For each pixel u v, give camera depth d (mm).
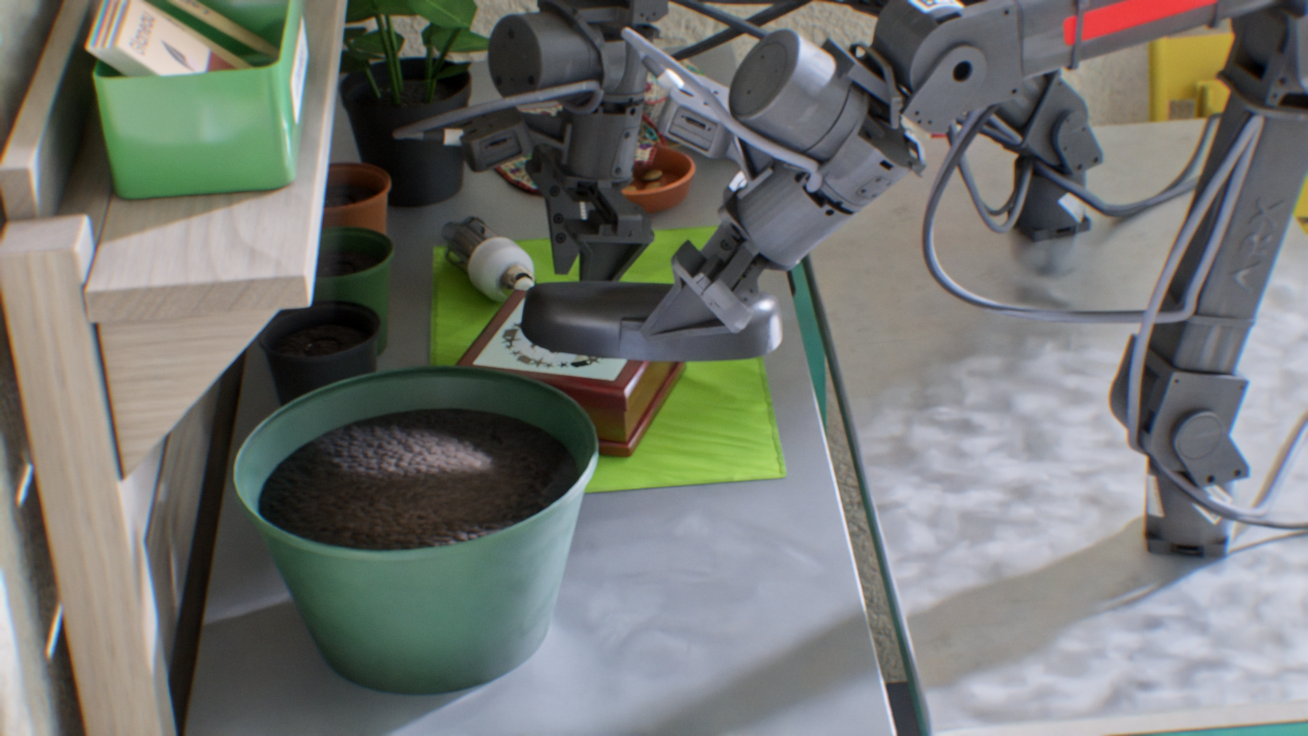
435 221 2241
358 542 1596
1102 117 2700
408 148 2231
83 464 1449
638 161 2259
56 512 1463
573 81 1785
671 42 2632
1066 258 2172
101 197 1492
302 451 1697
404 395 1736
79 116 1567
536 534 1578
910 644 1698
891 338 2065
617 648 1667
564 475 1654
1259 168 1642
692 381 1968
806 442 1881
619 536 1784
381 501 1637
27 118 1470
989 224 2048
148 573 1532
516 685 1637
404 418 1729
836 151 1531
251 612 1725
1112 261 2163
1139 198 2266
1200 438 1706
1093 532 1803
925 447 1915
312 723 1613
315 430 1712
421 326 2071
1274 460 1874
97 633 1502
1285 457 1863
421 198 2263
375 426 1721
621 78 1813
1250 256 1671
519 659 1650
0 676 1418
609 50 1797
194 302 1395
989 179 2316
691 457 1870
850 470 2885
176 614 1704
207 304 1396
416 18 2604
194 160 1475
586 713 1607
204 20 1605
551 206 1922
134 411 1444
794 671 1635
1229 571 1752
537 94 1762
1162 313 1676
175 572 1713
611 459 1873
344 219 2089
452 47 2203
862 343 2061
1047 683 1651
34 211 1424
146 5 1568
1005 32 1536
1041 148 2138
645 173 2276
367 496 1643
